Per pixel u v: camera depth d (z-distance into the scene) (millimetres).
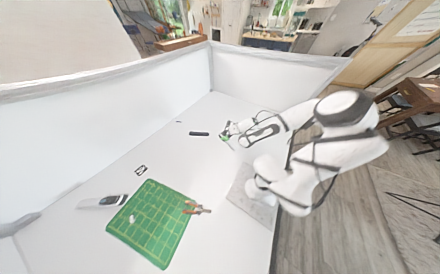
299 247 1187
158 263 519
